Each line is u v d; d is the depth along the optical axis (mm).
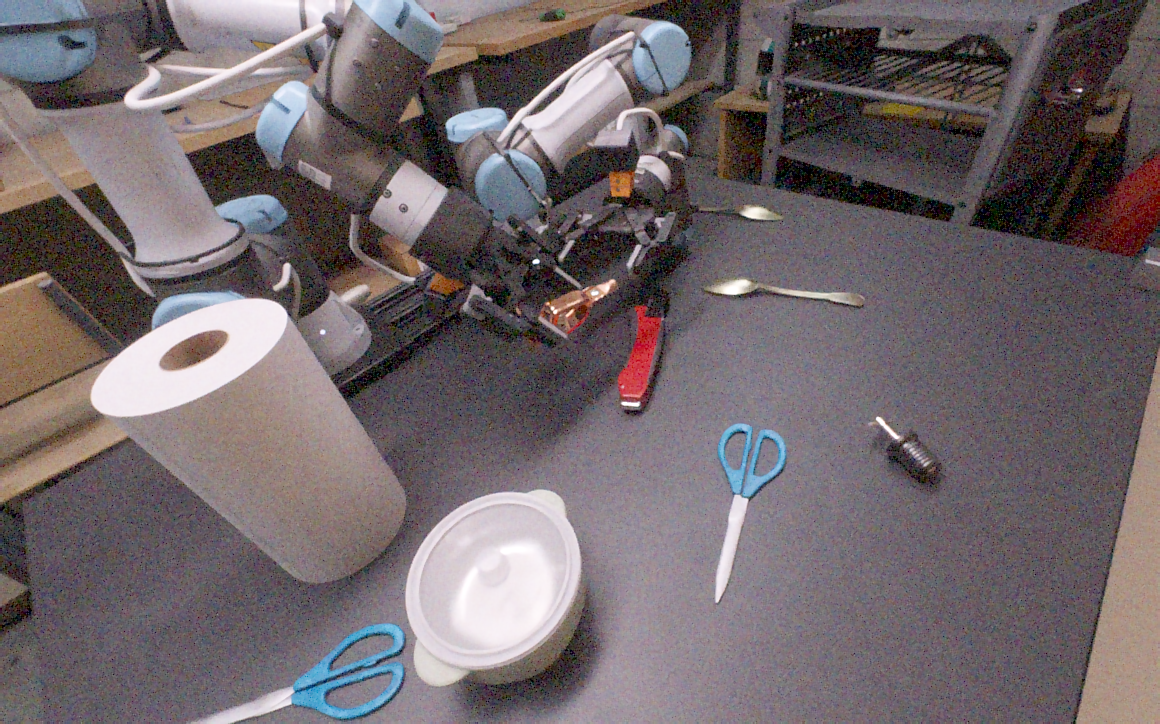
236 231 456
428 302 508
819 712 332
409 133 2051
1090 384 501
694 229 851
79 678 415
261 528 386
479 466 527
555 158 621
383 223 424
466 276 446
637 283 749
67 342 920
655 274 761
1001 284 635
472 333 710
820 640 363
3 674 1156
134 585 474
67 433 1071
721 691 348
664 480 483
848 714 329
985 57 1344
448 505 495
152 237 406
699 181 997
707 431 521
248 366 320
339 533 420
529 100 2365
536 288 777
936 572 387
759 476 472
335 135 379
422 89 1955
